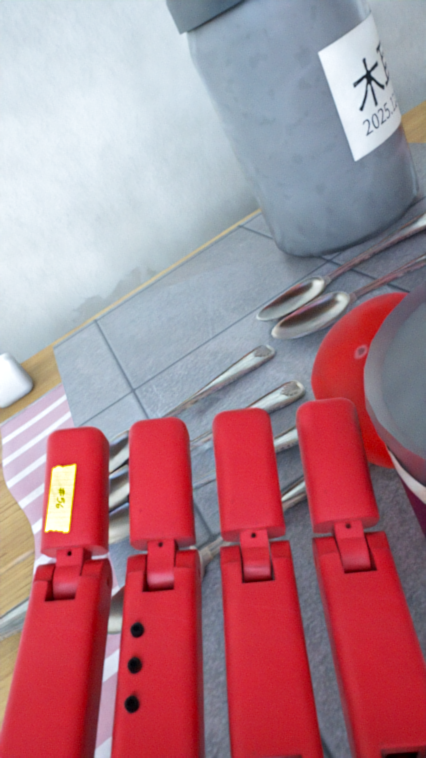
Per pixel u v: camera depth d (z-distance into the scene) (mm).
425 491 93
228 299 419
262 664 100
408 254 346
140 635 106
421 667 96
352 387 185
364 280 347
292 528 227
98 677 109
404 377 106
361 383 182
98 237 547
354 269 364
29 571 291
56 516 124
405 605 105
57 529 123
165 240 569
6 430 433
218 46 326
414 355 110
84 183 523
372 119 345
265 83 329
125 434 329
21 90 478
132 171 533
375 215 371
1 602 282
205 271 483
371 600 106
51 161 507
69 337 518
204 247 531
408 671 96
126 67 497
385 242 360
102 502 128
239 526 119
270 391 299
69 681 102
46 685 102
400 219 386
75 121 500
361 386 182
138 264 570
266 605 108
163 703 97
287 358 322
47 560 289
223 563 117
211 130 541
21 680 103
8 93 476
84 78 489
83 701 100
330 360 195
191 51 352
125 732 94
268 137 350
